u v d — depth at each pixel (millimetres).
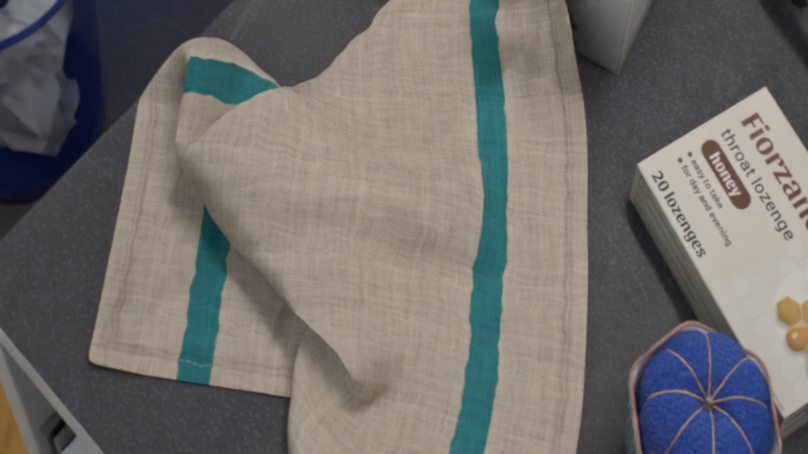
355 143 630
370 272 599
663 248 623
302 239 594
